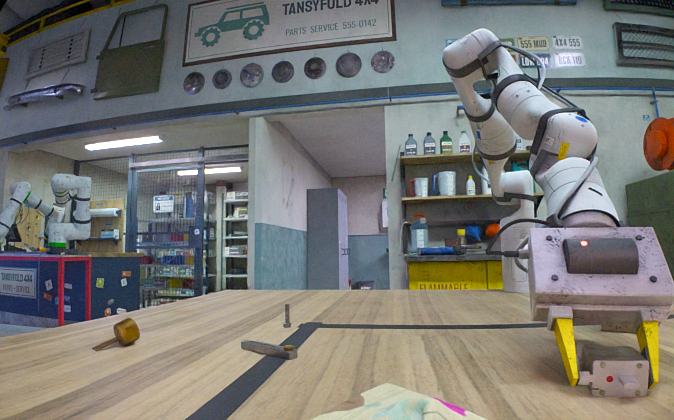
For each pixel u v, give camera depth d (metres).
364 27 3.244
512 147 0.806
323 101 3.229
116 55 3.619
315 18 3.334
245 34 3.440
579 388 0.267
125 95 3.566
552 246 0.332
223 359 0.383
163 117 3.490
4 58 4.027
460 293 0.917
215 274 6.902
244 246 6.809
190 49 3.529
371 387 0.301
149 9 3.651
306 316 0.639
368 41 3.226
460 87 0.696
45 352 0.368
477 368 0.338
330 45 3.282
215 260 7.115
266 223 3.359
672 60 2.713
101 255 2.854
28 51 4.017
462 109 3.001
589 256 0.294
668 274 0.268
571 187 0.360
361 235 6.692
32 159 4.276
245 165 5.794
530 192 0.897
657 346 0.244
